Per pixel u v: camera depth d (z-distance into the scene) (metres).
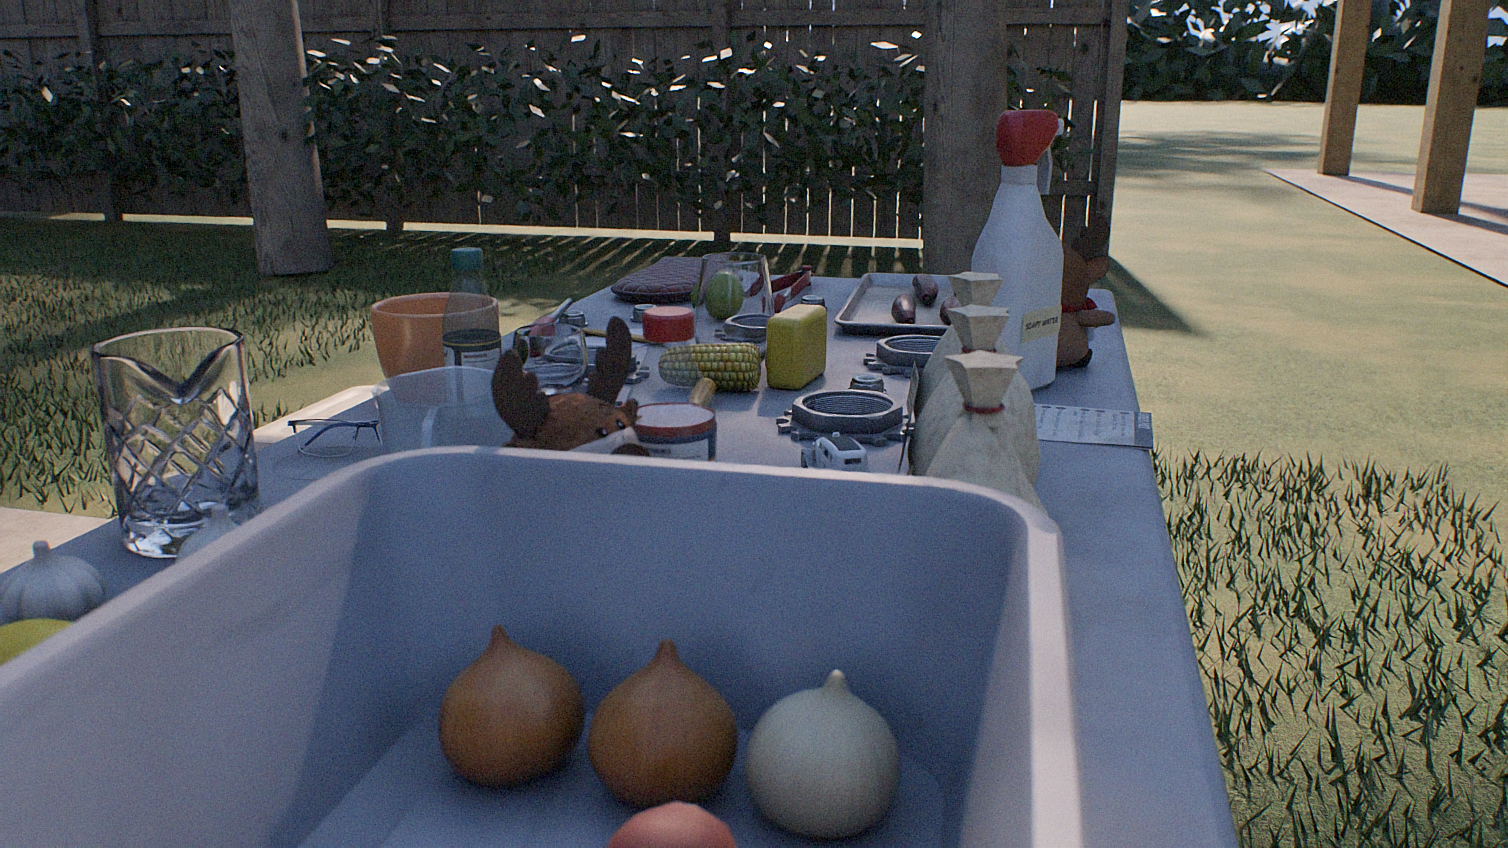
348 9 8.082
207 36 8.401
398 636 0.575
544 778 0.535
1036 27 7.037
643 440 0.742
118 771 0.400
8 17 8.773
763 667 0.568
